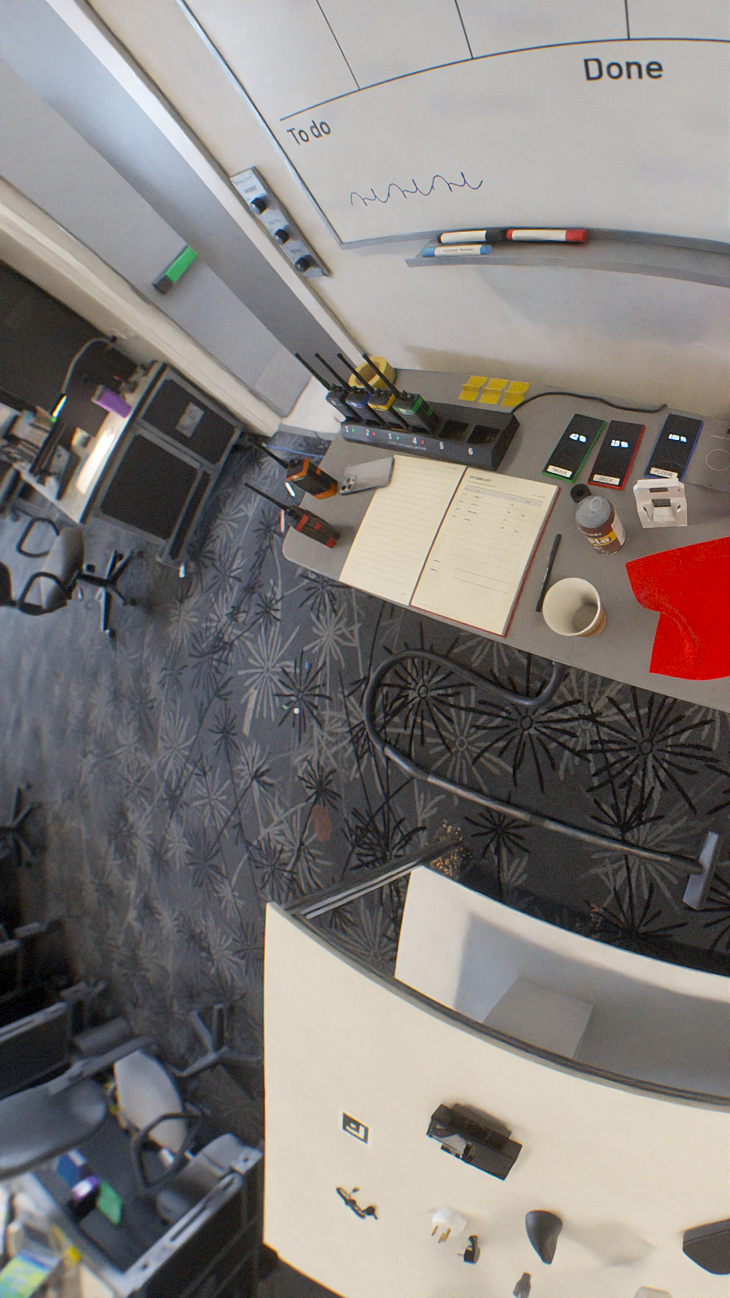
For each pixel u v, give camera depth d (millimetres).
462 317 758
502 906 1068
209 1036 778
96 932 831
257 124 260
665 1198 409
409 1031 486
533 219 505
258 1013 946
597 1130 460
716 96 309
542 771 1388
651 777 1403
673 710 1460
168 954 922
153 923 953
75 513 756
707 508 835
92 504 798
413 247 570
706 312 662
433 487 817
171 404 1070
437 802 1335
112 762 1145
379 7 166
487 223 513
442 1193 357
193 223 437
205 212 419
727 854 1351
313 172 365
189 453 1256
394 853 1271
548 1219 356
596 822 1357
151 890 1006
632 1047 968
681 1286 315
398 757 1287
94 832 1006
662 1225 382
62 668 1213
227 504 1570
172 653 1356
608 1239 358
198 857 1121
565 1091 483
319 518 730
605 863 1324
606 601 785
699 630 779
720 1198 414
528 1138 438
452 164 401
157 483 1115
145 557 1465
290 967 484
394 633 1471
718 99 312
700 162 397
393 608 1494
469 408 829
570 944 1053
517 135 365
